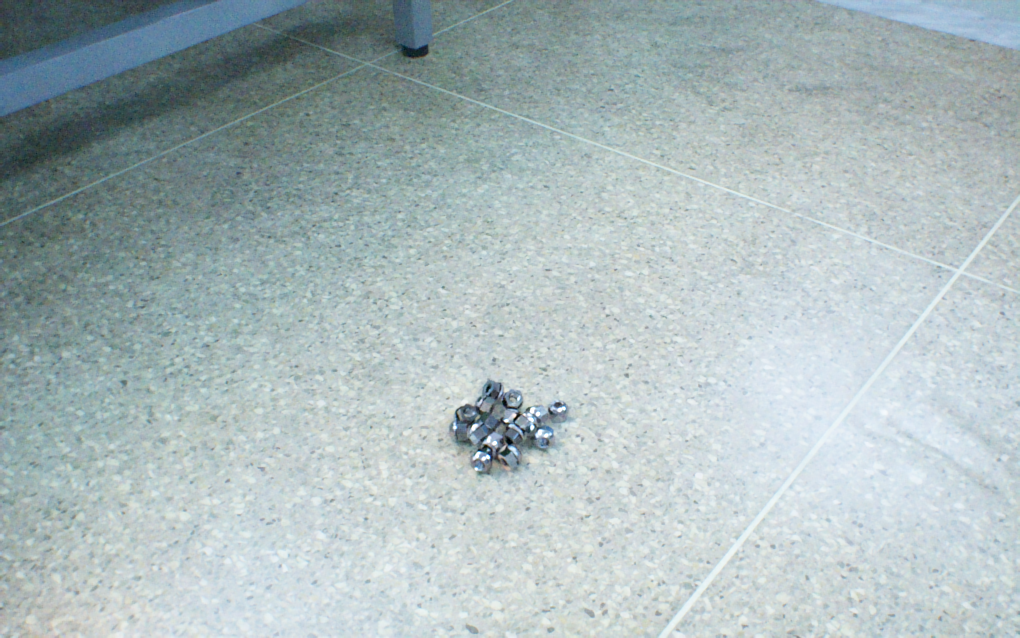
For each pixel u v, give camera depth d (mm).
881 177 1614
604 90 1854
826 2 2215
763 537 1033
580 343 1276
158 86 1848
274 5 1642
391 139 1697
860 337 1292
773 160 1654
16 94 1360
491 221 1499
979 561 1011
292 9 2150
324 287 1364
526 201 1545
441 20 2110
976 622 955
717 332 1297
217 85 1854
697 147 1686
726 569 1000
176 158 1638
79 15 2111
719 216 1517
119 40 1450
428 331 1292
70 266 1397
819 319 1320
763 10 2174
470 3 2188
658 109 1796
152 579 983
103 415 1164
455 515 1051
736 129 1739
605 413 1175
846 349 1272
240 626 942
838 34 2074
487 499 1069
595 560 1007
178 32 1521
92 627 940
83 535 1025
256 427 1151
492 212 1519
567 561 1006
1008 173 1628
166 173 1600
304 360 1244
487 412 1153
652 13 2154
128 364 1235
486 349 1265
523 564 1002
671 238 1468
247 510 1054
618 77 1899
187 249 1432
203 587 977
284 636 934
